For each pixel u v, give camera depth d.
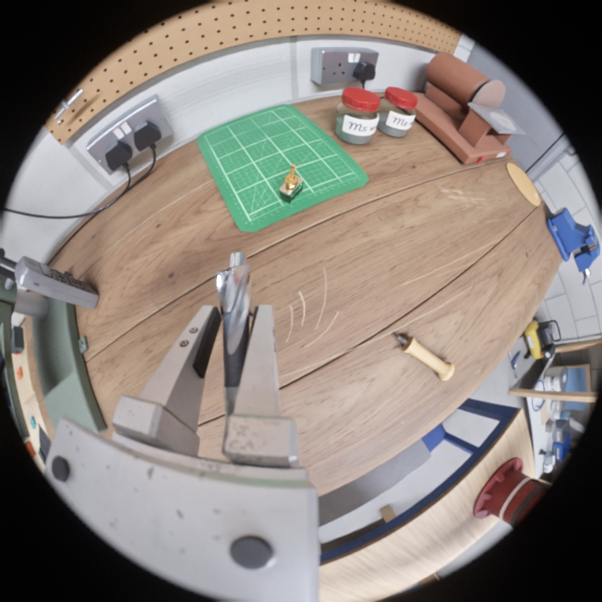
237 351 0.085
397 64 0.305
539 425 0.781
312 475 0.223
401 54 0.271
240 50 0.201
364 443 0.233
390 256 0.284
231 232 0.292
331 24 0.173
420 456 0.775
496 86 0.175
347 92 0.246
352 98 0.241
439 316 0.267
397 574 0.228
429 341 0.260
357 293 0.273
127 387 0.244
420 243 0.289
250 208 0.298
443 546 0.246
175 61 0.158
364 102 0.239
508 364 1.090
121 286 0.277
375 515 0.895
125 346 0.257
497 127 0.214
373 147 0.333
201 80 0.229
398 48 0.251
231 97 0.297
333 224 0.294
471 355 0.254
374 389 0.248
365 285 0.276
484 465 0.309
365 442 0.233
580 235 0.218
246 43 0.190
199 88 0.244
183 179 0.318
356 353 0.258
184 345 0.073
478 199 0.315
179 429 0.054
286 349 0.259
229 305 0.087
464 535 0.248
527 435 0.313
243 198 0.302
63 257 0.293
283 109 0.359
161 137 0.255
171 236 0.293
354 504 0.725
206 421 0.240
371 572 0.240
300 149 0.326
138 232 0.297
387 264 0.282
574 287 0.657
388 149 0.333
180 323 0.265
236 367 0.083
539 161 0.297
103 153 0.214
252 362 0.068
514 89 0.206
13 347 0.227
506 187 0.331
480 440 0.980
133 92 0.175
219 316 0.097
